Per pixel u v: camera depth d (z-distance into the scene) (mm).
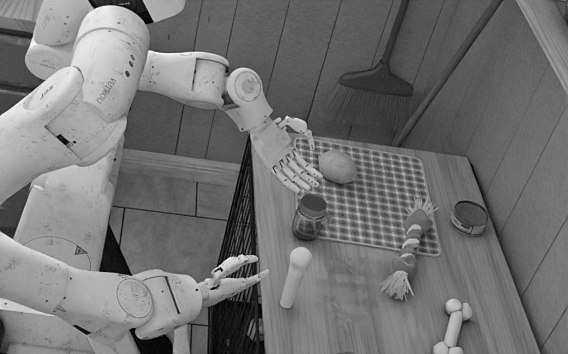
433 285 1864
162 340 1847
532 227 1945
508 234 2060
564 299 1766
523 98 2078
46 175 1398
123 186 2879
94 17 1218
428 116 2733
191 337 2456
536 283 1892
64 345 1902
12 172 1118
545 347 1816
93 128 1121
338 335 1694
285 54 2687
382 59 2676
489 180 2209
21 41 2126
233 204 2316
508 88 2170
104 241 1514
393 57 2714
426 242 1962
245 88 1716
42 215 1440
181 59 1685
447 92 2594
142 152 2899
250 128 1750
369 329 1724
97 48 1154
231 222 2365
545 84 1975
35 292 1242
